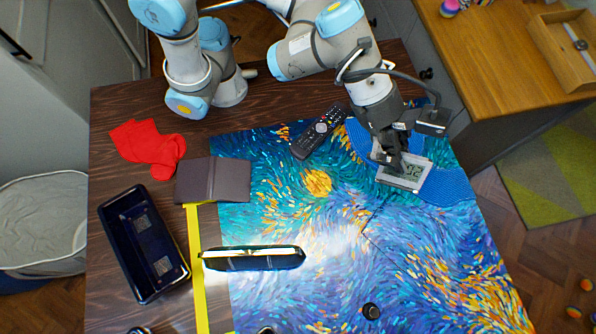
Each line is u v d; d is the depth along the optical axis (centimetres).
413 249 70.4
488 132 97.3
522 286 146.4
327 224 72.2
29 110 88.1
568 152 172.7
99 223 71.4
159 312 64.7
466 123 85.0
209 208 73.2
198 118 67.9
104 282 66.7
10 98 82.5
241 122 82.0
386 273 68.4
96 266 67.9
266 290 66.6
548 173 167.6
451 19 90.4
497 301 66.6
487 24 89.9
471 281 68.1
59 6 106.9
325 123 79.6
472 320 65.2
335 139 80.5
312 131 78.7
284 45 46.0
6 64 72.7
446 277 68.3
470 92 80.9
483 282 68.0
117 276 67.2
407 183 58.2
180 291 66.3
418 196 74.8
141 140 78.9
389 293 66.8
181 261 61.9
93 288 66.2
